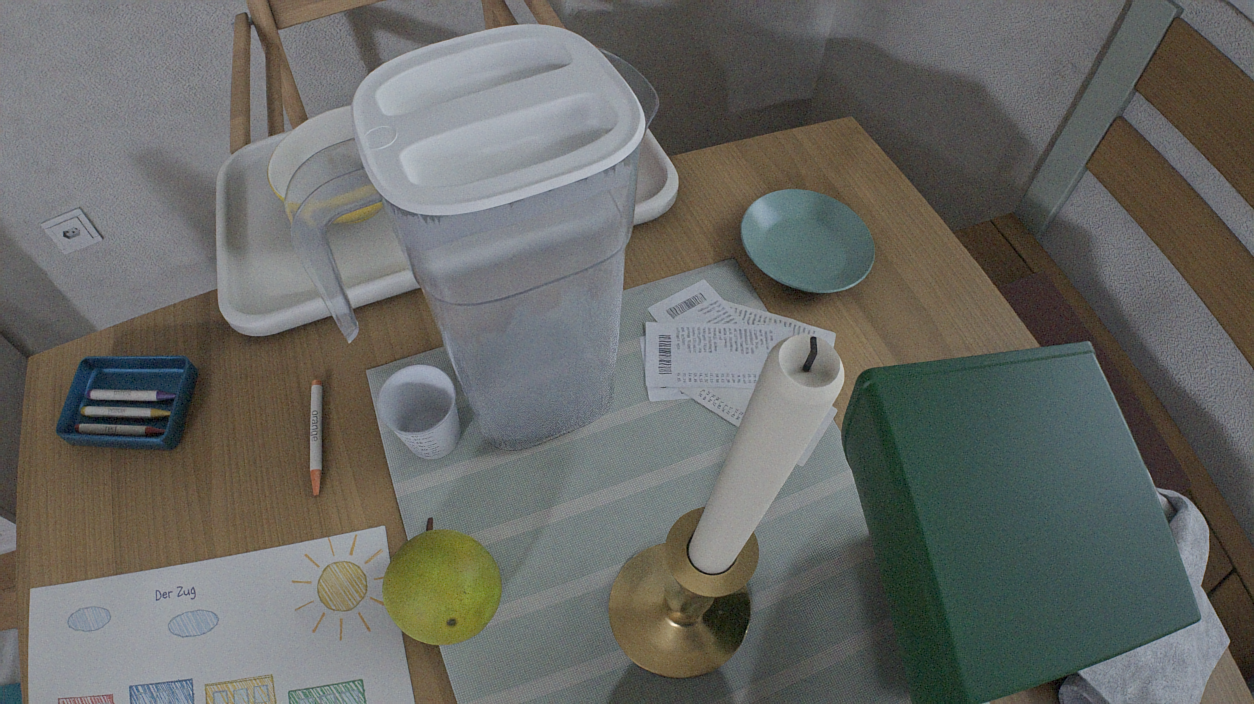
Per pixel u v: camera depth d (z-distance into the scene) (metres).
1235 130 0.604
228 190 0.585
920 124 1.204
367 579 0.418
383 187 0.262
